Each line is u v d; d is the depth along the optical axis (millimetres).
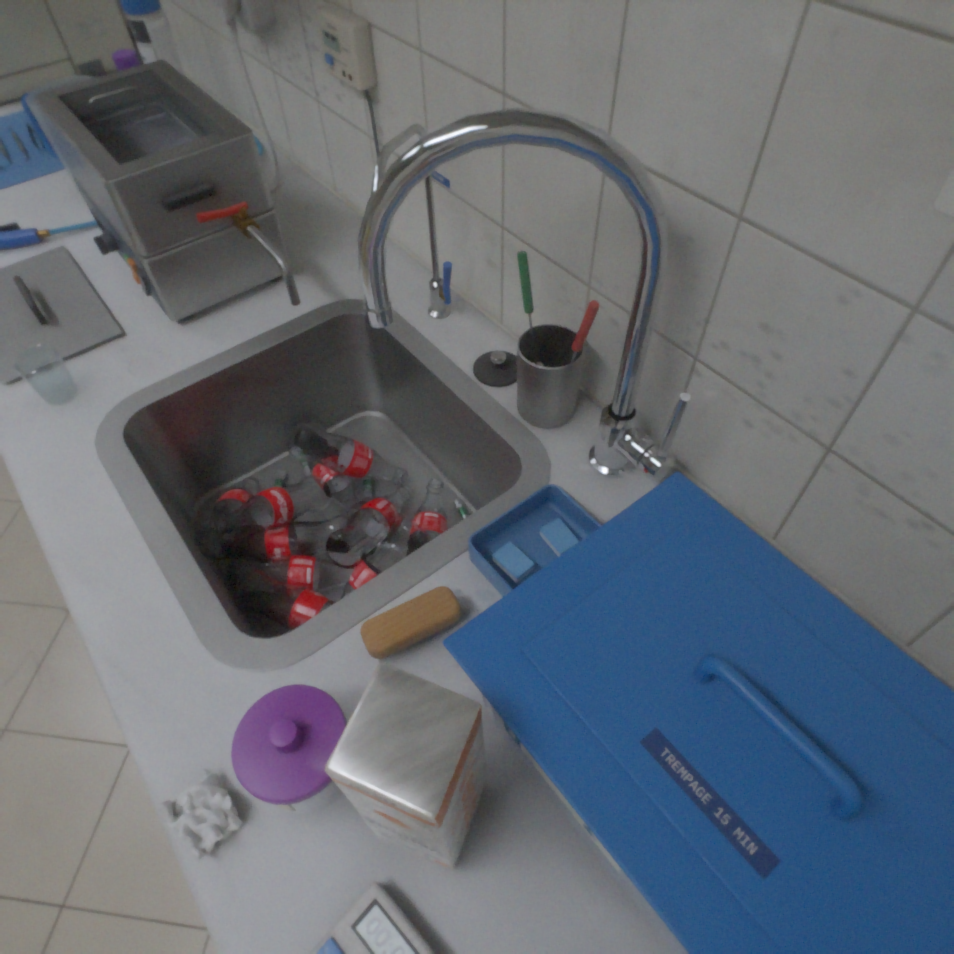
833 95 433
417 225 967
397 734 390
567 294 765
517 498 737
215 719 598
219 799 534
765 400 608
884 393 510
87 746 1466
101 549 712
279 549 877
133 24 1184
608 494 740
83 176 883
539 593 512
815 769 402
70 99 913
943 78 382
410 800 368
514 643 488
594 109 597
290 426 1008
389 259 1022
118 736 1478
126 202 786
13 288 984
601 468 754
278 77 1092
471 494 948
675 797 419
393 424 1061
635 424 701
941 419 484
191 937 1248
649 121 557
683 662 473
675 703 455
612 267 682
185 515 940
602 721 449
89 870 1320
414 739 388
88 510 744
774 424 614
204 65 1341
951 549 532
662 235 530
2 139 1288
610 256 676
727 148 512
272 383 941
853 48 410
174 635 649
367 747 386
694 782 424
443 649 634
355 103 933
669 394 711
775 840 403
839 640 483
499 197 776
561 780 430
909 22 381
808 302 523
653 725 446
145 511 739
